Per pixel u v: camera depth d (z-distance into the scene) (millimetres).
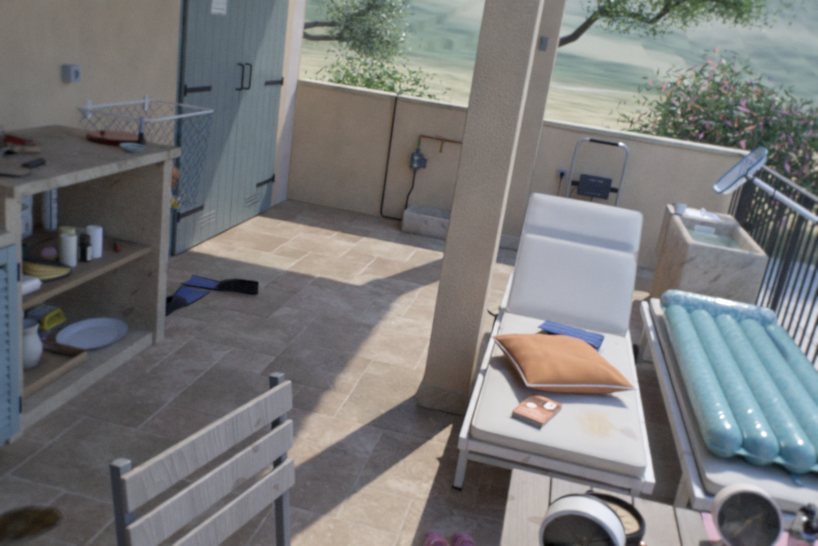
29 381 2863
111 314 3477
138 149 3019
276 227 5622
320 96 6214
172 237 5029
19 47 3059
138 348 3358
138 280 3399
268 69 5495
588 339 3226
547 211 3781
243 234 5328
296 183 6459
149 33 3952
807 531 1292
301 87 6227
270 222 5725
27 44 3099
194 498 1247
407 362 3685
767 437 2404
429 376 3238
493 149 2924
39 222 3394
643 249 5999
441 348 3191
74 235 2945
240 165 5348
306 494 2559
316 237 5518
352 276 4797
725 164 5704
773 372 2988
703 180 5767
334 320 4061
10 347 2447
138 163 2964
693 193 5807
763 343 3253
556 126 5872
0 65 2977
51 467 2501
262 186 5831
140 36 3877
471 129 2921
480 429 2440
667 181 5824
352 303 4342
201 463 1253
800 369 3043
